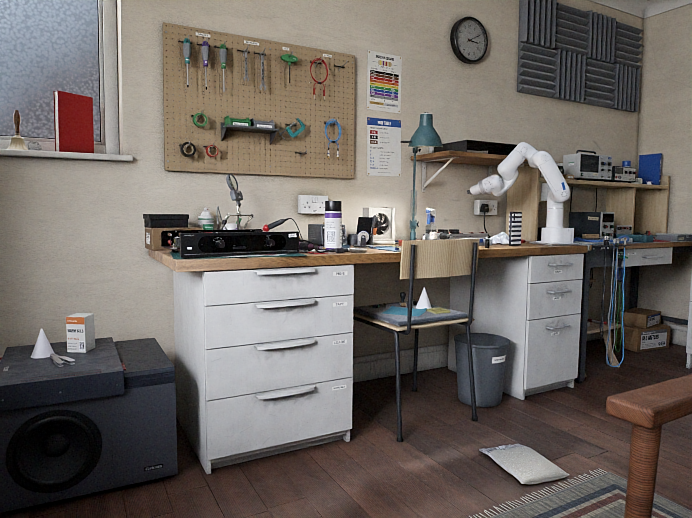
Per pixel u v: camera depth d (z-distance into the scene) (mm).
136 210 2127
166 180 2175
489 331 2631
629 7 3544
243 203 2344
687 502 1573
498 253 2266
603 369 2938
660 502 1565
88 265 2056
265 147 2350
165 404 1658
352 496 1607
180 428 2096
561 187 2458
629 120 3656
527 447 1896
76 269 2036
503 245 2488
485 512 1520
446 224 2921
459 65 2878
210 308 1675
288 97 2384
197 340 1783
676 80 3466
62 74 2121
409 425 2151
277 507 1542
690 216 3420
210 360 1689
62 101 1985
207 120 2215
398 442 1991
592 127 3466
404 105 2722
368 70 2600
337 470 1769
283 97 2372
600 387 2632
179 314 2066
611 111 3551
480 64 2951
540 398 2474
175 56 2131
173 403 1670
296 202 2469
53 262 1995
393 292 2782
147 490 1625
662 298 3603
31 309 1971
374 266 2710
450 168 2904
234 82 2258
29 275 1959
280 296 1790
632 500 804
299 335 1837
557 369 2529
